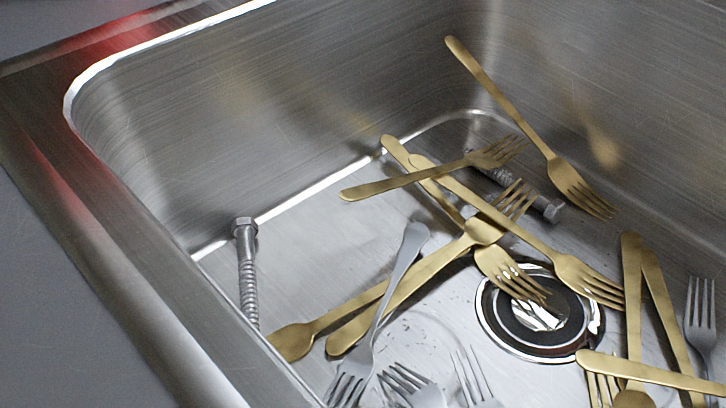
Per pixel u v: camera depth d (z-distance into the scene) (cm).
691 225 53.4
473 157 57.8
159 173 46.7
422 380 43.2
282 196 55.9
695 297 48.5
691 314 48.7
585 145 58.1
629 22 50.5
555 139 60.3
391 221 55.1
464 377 45.0
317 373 45.2
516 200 56.8
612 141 55.8
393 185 50.6
